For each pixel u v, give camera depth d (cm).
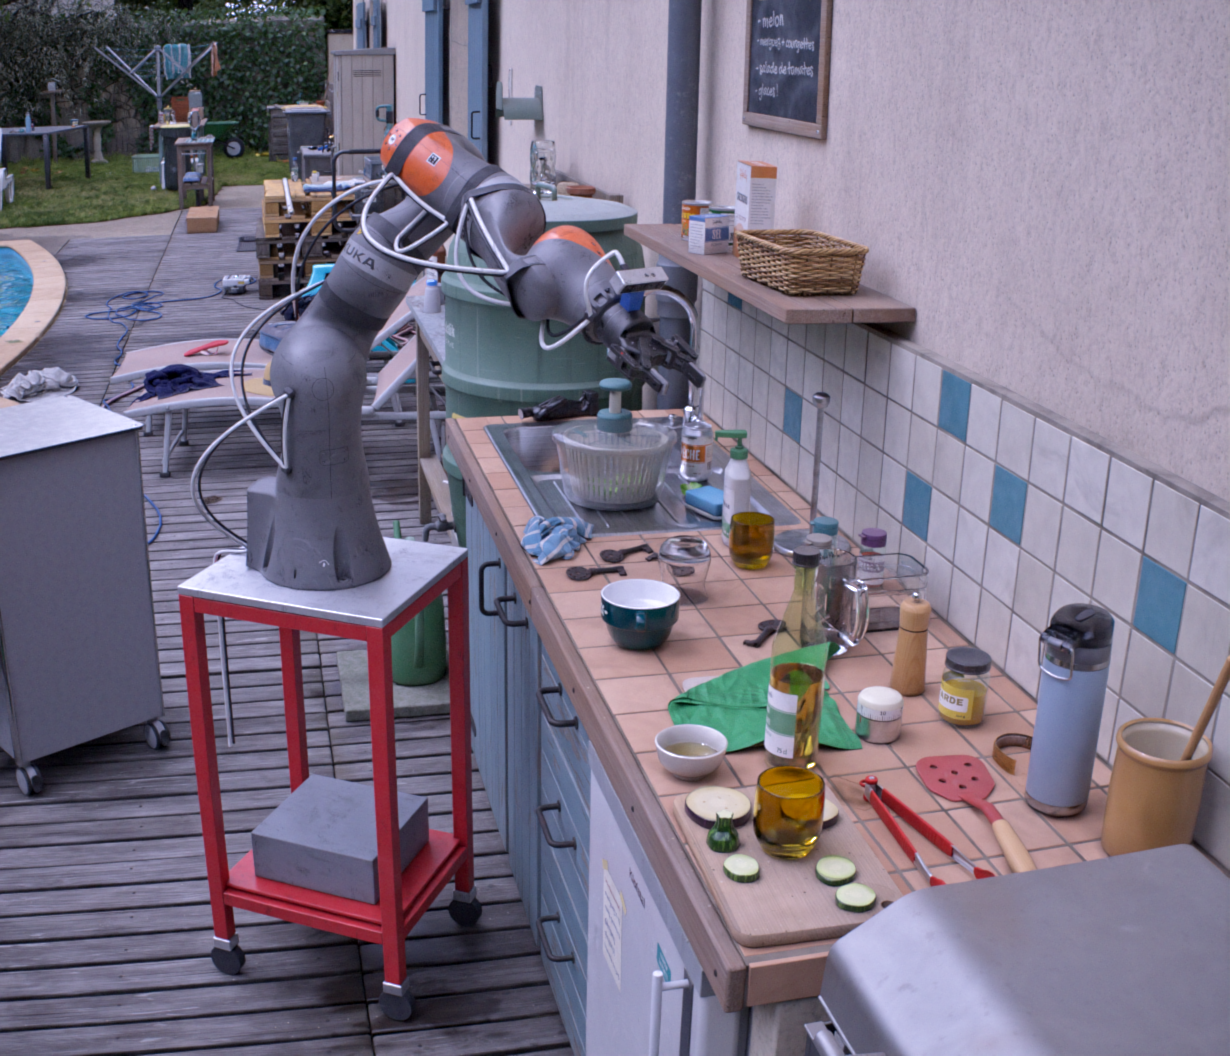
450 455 383.3
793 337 285.8
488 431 327.1
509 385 360.9
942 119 221.7
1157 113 165.5
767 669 205.2
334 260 990.8
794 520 271.7
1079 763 165.4
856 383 256.4
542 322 222.9
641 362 205.4
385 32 1159.6
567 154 495.0
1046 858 159.9
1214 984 118.2
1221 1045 110.2
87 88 2147.2
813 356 276.1
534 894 277.5
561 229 218.9
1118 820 157.6
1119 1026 113.3
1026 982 119.5
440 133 232.7
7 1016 259.5
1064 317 191.1
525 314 217.6
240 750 367.9
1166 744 161.7
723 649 215.4
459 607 272.2
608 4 426.0
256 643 433.4
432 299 484.5
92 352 821.0
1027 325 201.2
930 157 227.0
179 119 1804.1
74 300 984.8
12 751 339.2
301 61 2214.5
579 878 232.6
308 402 238.6
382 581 254.2
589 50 453.8
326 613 241.0
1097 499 181.1
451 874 282.8
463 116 784.4
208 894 304.2
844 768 180.6
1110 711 180.3
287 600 244.7
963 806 171.6
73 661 342.1
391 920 257.9
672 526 267.5
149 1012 264.3
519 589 249.1
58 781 347.7
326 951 286.6
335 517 248.8
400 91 1055.0
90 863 313.5
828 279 241.8
